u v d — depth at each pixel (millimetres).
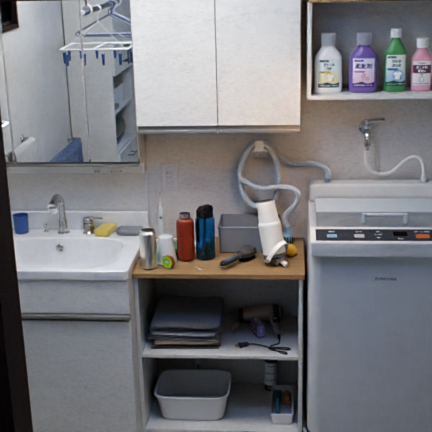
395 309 3265
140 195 3850
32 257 3823
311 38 3566
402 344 3306
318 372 3376
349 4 3511
